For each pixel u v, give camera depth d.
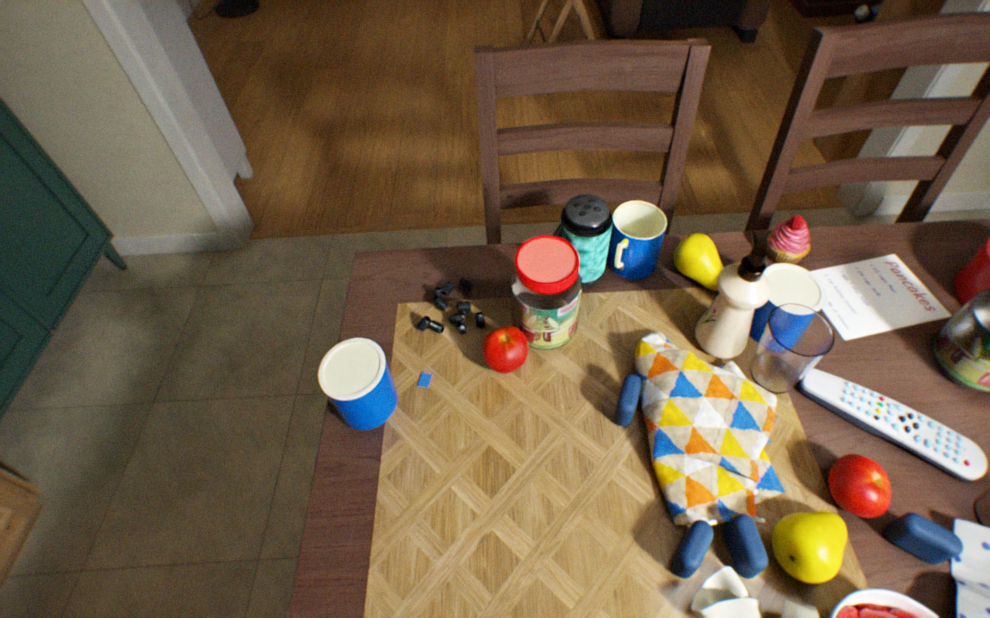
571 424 0.696
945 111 1.035
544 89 0.963
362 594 0.582
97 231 1.804
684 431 0.635
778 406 0.701
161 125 1.604
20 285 1.515
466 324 0.801
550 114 2.482
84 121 1.598
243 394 1.617
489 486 0.649
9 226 1.498
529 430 0.693
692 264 0.801
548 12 3.142
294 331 1.757
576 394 0.722
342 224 2.067
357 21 3.154
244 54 2.948
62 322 1.814
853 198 1.986
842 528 0.569
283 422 1.555
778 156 1.062
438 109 2.540
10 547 1.240
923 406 0.696
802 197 2.076
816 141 2.262
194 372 1.672
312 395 1.607
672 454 0.634
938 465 0.637
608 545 0.603
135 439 1.538
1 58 1.453
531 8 3.182
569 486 0.646
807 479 0.641
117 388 1.646
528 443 0.682
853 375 0.727
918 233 0.887
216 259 1.975
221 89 2.725
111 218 1.879
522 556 0.599
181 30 1.796
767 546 0.596
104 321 1.811
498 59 0.912
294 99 2.642
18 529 1.261
